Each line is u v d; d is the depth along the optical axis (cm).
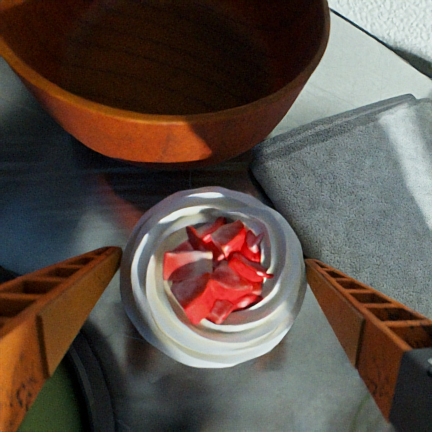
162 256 10.8
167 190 15.0
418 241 20.2
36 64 10.2
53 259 12.1
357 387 17.4
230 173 16.6
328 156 18.6
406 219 20.1
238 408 14.5
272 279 12.2
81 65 12.5
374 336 8.2
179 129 9.9
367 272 18.2
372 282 18.2
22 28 9.4
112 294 13.0
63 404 10.2
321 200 17.8
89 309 8.0
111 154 11.2
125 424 12.2
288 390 15.8
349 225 18.3
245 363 15.1
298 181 17.4
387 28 24.6
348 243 18.0
